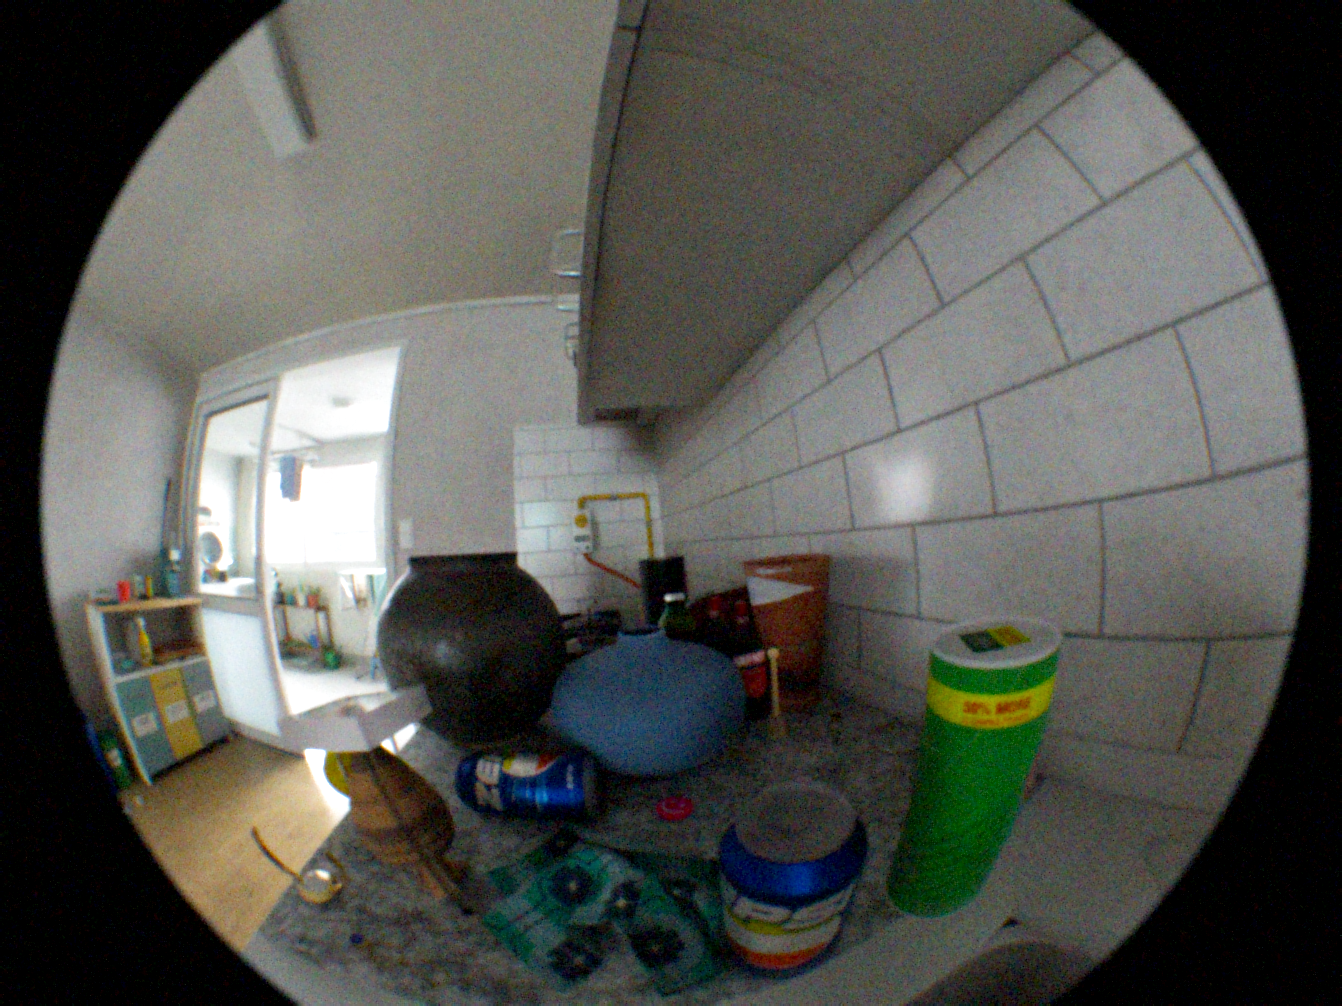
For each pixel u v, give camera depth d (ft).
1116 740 0.253
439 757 0.934
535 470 4.582
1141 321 0.243
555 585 4.453
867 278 1.112
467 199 2.735
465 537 4.260
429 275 3.762
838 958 0.210
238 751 1.870
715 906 0.368
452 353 4.485
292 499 7.862
